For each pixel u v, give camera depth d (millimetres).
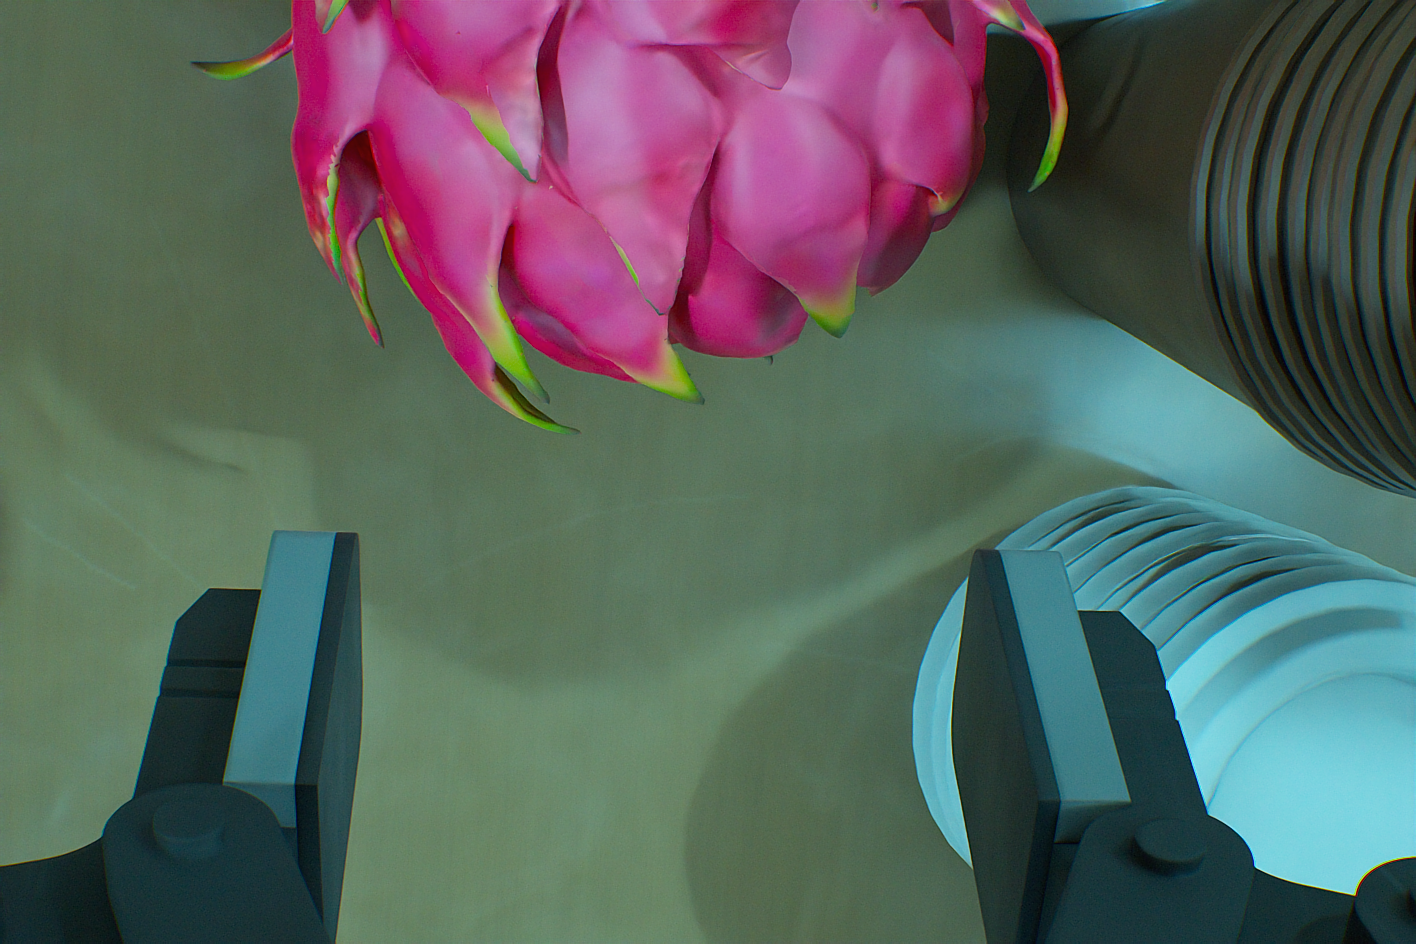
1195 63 347
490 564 407
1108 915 169
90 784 394
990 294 424
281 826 180
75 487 386
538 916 419
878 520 424
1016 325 426
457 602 406
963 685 217
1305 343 312
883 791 433
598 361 326
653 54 294
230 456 392
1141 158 356
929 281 420
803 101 300
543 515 408
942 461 426
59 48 375
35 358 381
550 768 415
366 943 411
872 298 418
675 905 426
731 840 426
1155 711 198
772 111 299
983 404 426
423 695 407
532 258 308
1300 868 372
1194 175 331
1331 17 312
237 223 387
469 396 402
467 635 408
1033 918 187
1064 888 171
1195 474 440
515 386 364
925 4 311
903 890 437
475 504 405
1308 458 446
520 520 407
